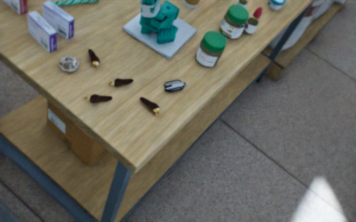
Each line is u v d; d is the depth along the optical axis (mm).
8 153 1508
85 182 1501
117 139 883
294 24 2030
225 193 1867
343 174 2135
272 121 2228
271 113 2263
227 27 1167
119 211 1470
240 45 1199
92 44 1036
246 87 2062
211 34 1062
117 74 998
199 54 1076
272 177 1996
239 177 1942
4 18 1007
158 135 920
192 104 1006
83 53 1009
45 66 952
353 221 1974
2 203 1578
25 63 941
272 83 2418
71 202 1459
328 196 2022
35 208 1597
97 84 961
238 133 2107
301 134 2227
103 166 1559
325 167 2130
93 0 1124
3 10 1022
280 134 2185
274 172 2018
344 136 2307
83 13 1095
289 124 2249
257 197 1902
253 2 1352
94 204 1461
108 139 877
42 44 981
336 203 2010
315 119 2329
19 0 992
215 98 1942
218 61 1130
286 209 1908
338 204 2010
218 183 1889
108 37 1067
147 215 1699
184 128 1779
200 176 1884
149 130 921
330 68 2654
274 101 2329
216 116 1874
